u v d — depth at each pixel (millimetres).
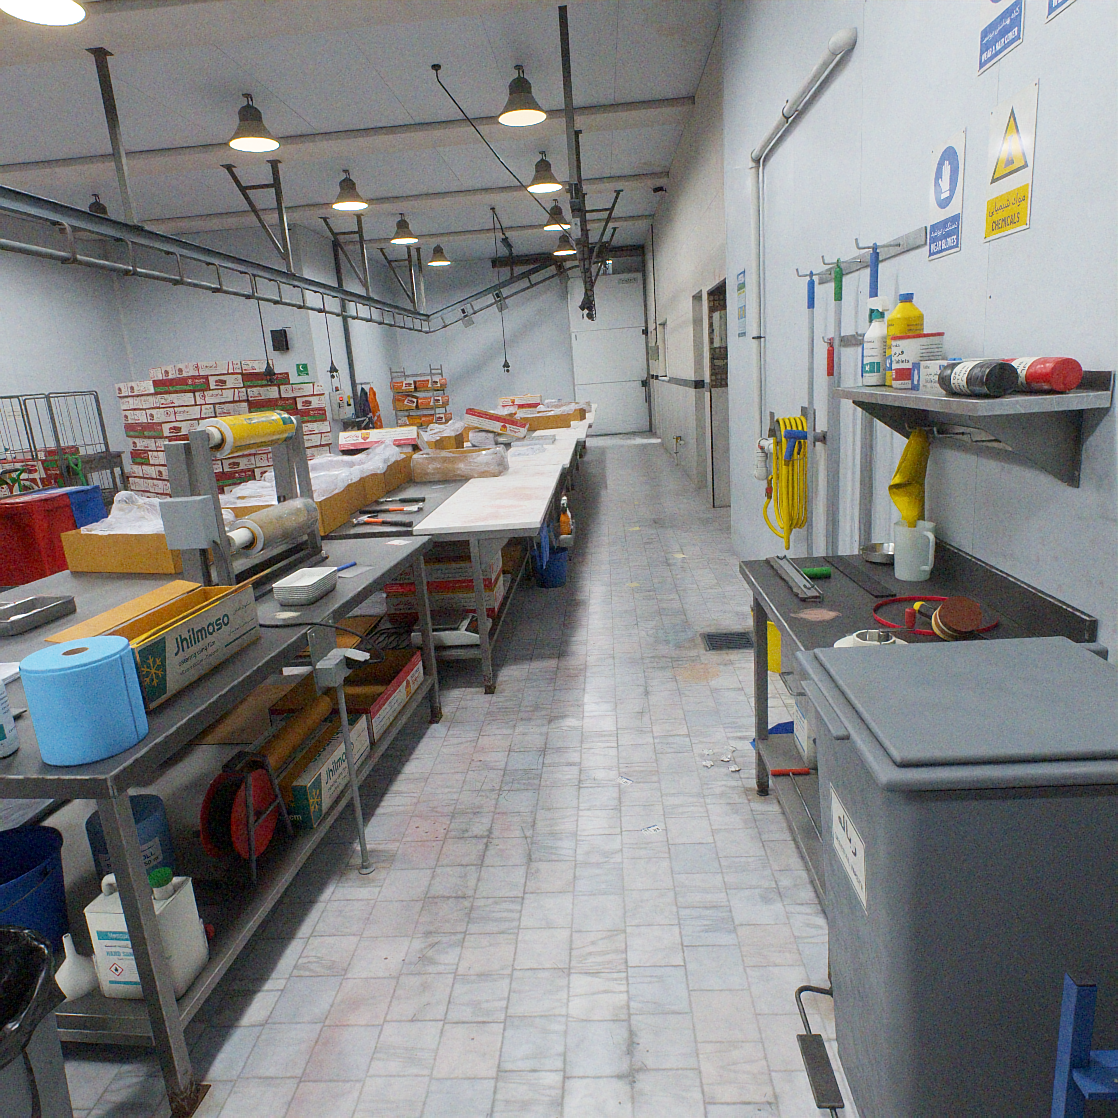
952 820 1106
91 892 2098
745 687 3608
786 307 3966
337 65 6196
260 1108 1669
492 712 3545
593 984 1936
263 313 12275
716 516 7573
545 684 3817
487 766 3058
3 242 4430
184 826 2387
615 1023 1816
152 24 5123
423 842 2586
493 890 2318
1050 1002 1191
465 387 17700
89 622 1803
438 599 4162
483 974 1996
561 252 14243
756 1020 1795
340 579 2728
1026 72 1690
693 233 8257
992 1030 1212
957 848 1119
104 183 8999
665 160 9863
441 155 8899
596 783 2872
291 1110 1659
